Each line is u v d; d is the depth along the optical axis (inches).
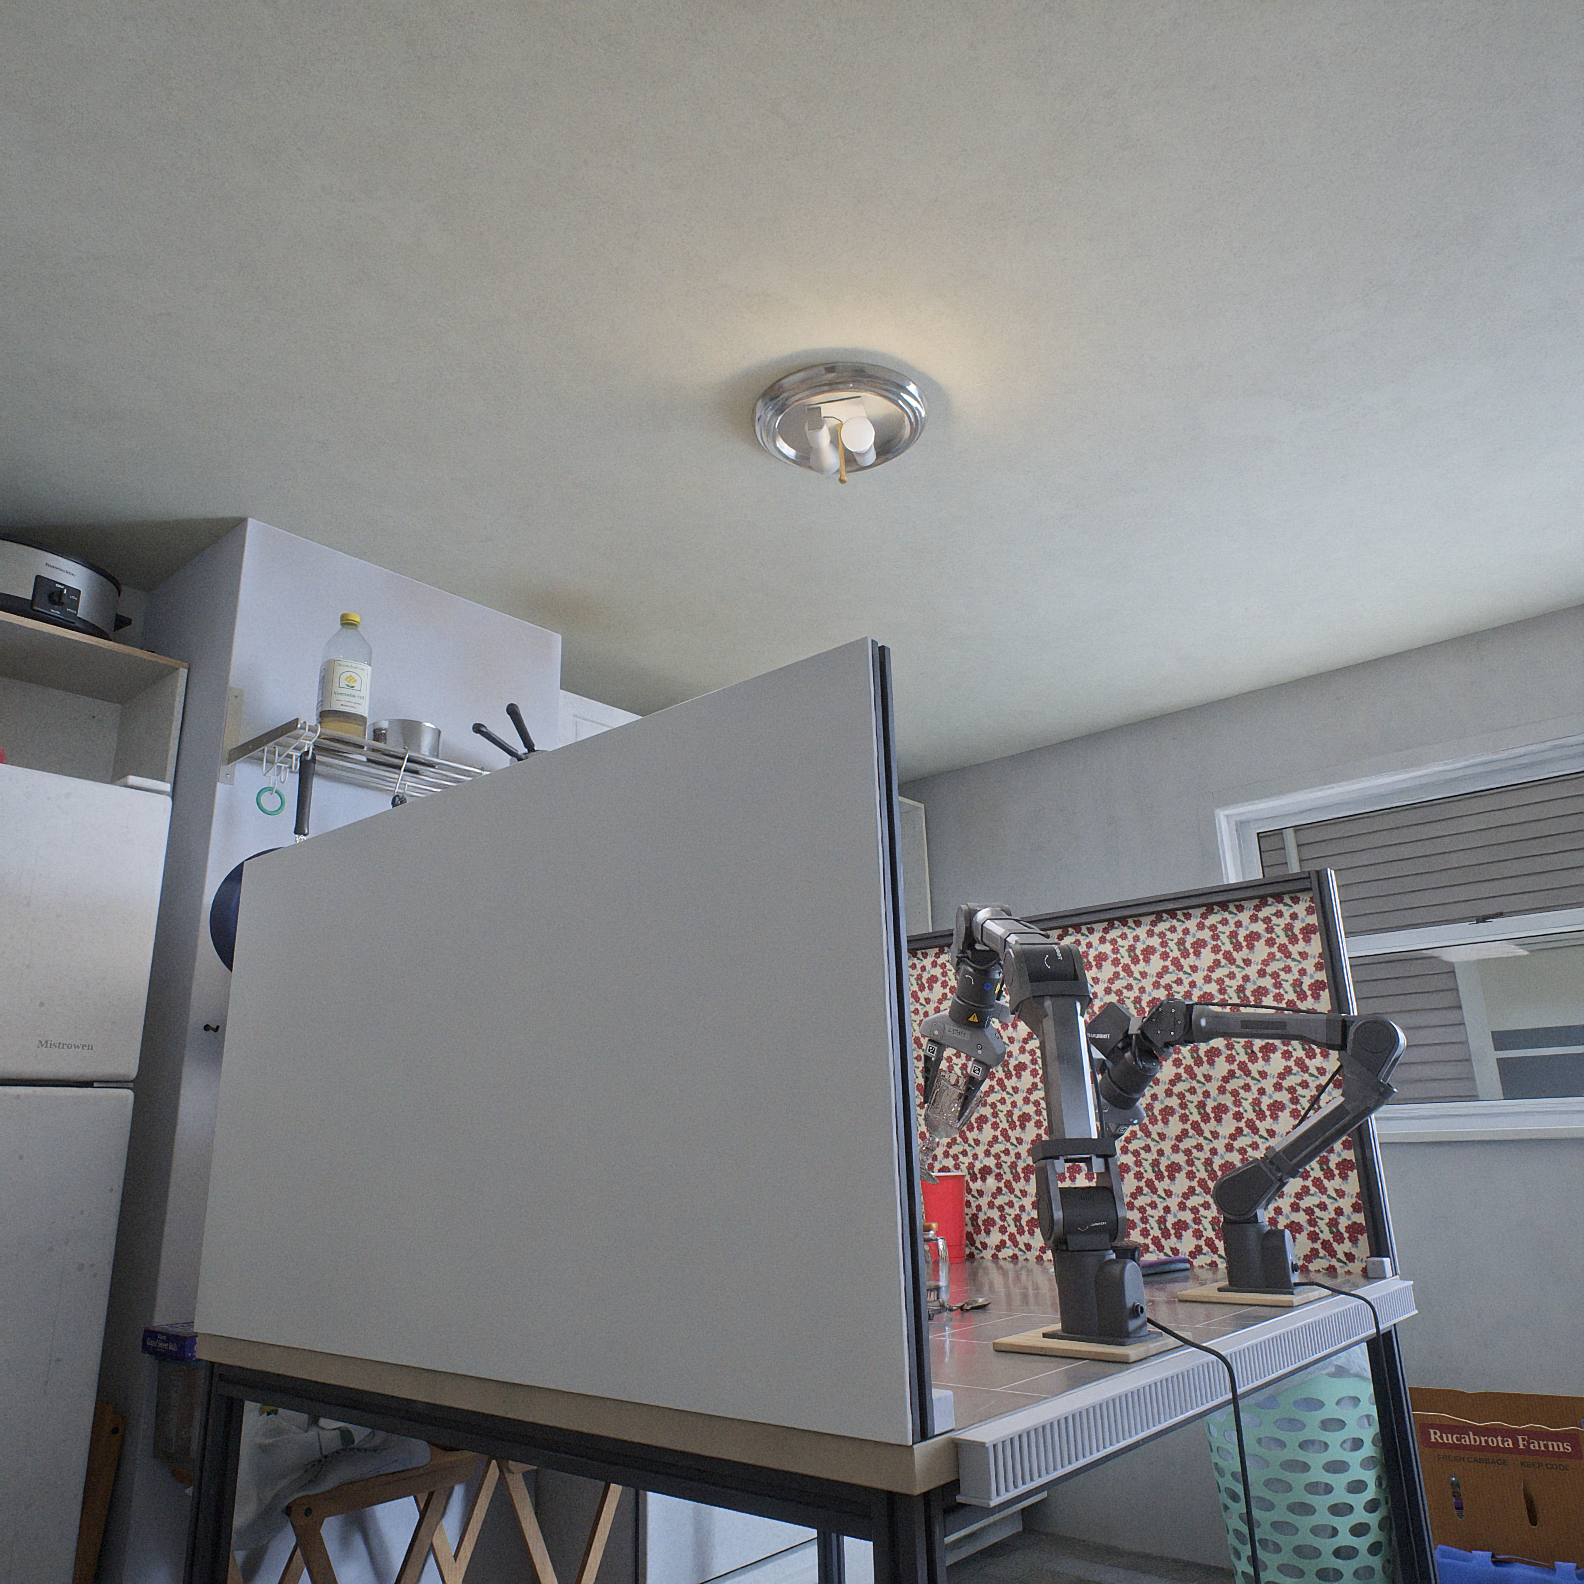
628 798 47.73
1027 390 84.23
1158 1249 81.77
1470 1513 99.63
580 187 65.52
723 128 62.01
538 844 51.02
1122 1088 69.74
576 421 86.33
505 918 51.49
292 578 99.63
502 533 101.48
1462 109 62.11
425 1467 73.67
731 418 86.49
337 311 74.52
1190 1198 81.06
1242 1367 49.42
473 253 70.07
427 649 108.49
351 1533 86.98
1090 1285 49.22
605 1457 42.65
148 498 94.68
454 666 110.39
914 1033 98.36
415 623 108.09
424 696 107.17
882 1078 36.99
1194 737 145.73
